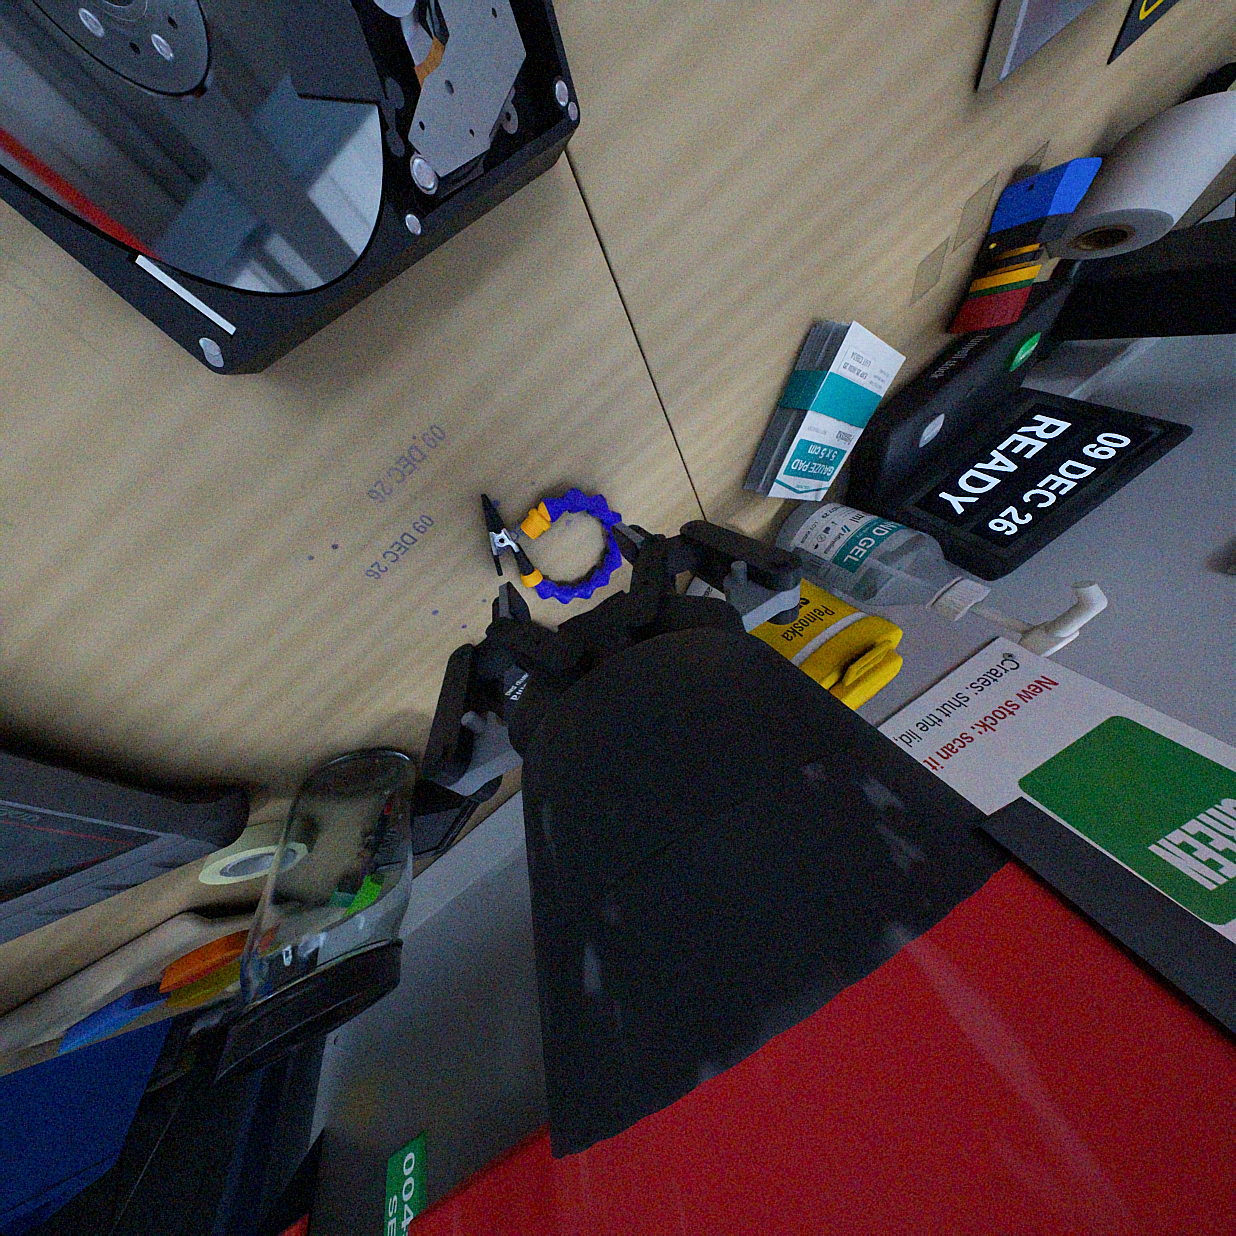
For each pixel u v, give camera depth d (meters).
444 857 0.428
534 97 0.099
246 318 0.089
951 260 0.214
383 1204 0.305
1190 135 0.186
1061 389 0.310
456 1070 0.328
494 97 0.086
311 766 0.232
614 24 0.100
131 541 0.122
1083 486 0.255
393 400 0.131
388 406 0.131
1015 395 0.299
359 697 0.214
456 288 0.120
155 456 0.112
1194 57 0.203
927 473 0.307
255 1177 0.380
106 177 0.071
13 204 0.067
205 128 0.072
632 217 0.130
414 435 0.141
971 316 0.231
